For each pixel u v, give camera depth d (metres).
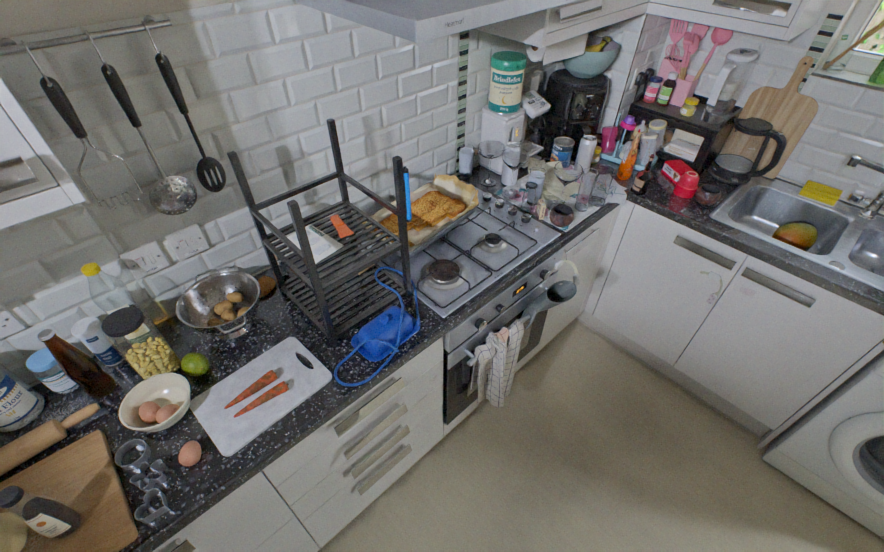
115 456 0.936
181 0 0.905
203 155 1.030
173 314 1.259
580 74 1.770
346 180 1.219
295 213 0.862
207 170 1.047
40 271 0.977
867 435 1.450
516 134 1.743
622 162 1.795
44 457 0.957
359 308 1.243
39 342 1.051
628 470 1.845
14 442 0.929
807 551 1.630
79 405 1.049
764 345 1.664
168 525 0.860
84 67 0.849
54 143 0.878
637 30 1.718
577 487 1.794
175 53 0.939
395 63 1.341
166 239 1.132
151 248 1.109
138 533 0.850
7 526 0.806
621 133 2.089
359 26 1.202
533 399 2.088
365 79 1.298
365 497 1.538
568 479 1.817
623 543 1.646
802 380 1.622
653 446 1.922
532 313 1.498
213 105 1.045
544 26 1.272
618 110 1.932
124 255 1.072
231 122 1.096
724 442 1.937
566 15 1.272
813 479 1.731
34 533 0.833
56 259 0.986
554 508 1.734
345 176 1.216
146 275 1.136
